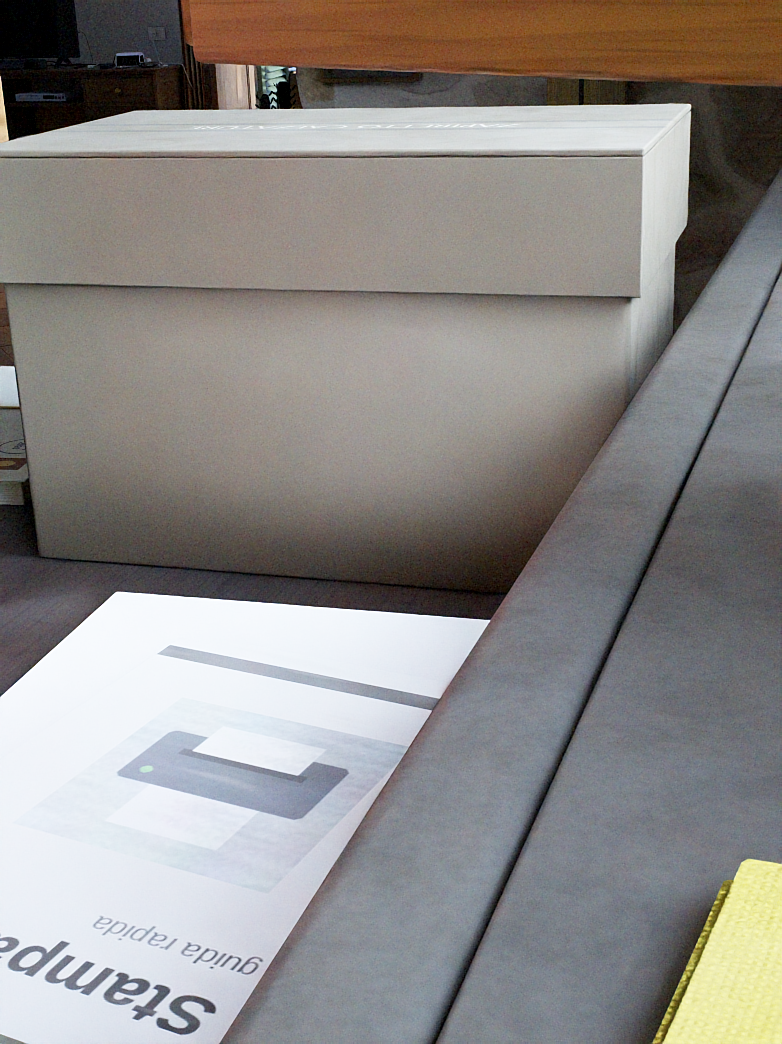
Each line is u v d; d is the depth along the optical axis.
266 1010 0.209
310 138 0.629
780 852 0.240
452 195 0.583
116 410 0.663
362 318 0.615
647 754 0.270
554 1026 0.203
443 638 0.574
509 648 0.314
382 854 0.244
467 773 0.267
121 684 0.540
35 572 0.685
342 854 0.248
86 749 0.496
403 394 0.622
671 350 0.539
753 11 0.263
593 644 0.316
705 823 0.248
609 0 0.286
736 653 0.307
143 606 0.614
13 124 9.972
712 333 0.558
